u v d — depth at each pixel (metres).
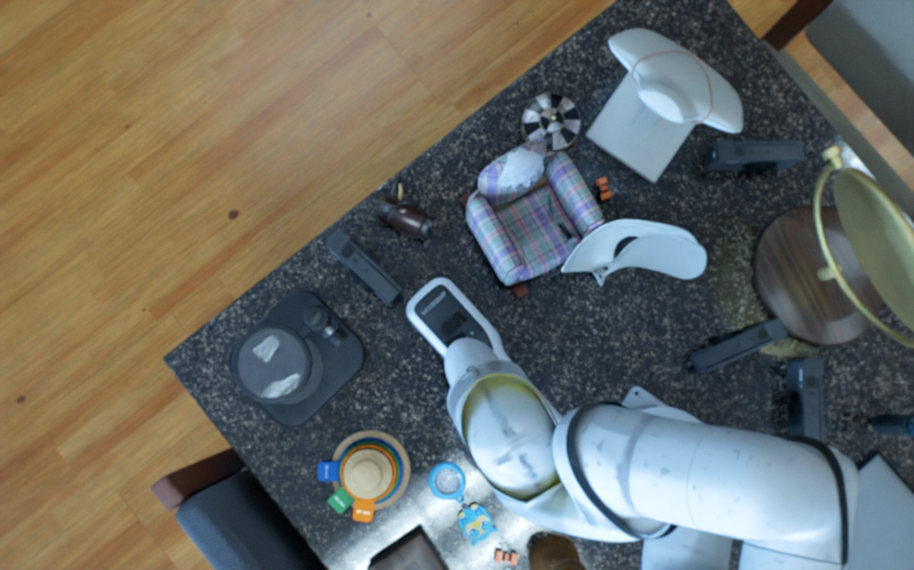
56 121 2.124
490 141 1.378
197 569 2.054
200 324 2.095
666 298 1.366
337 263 1.359
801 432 1.307
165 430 2.075
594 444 0.890
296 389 1.191
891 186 1.665
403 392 1.347
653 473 0.856
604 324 1.361
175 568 2.053
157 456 2.071
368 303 1.356
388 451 1.305
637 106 1.376
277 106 2.138
